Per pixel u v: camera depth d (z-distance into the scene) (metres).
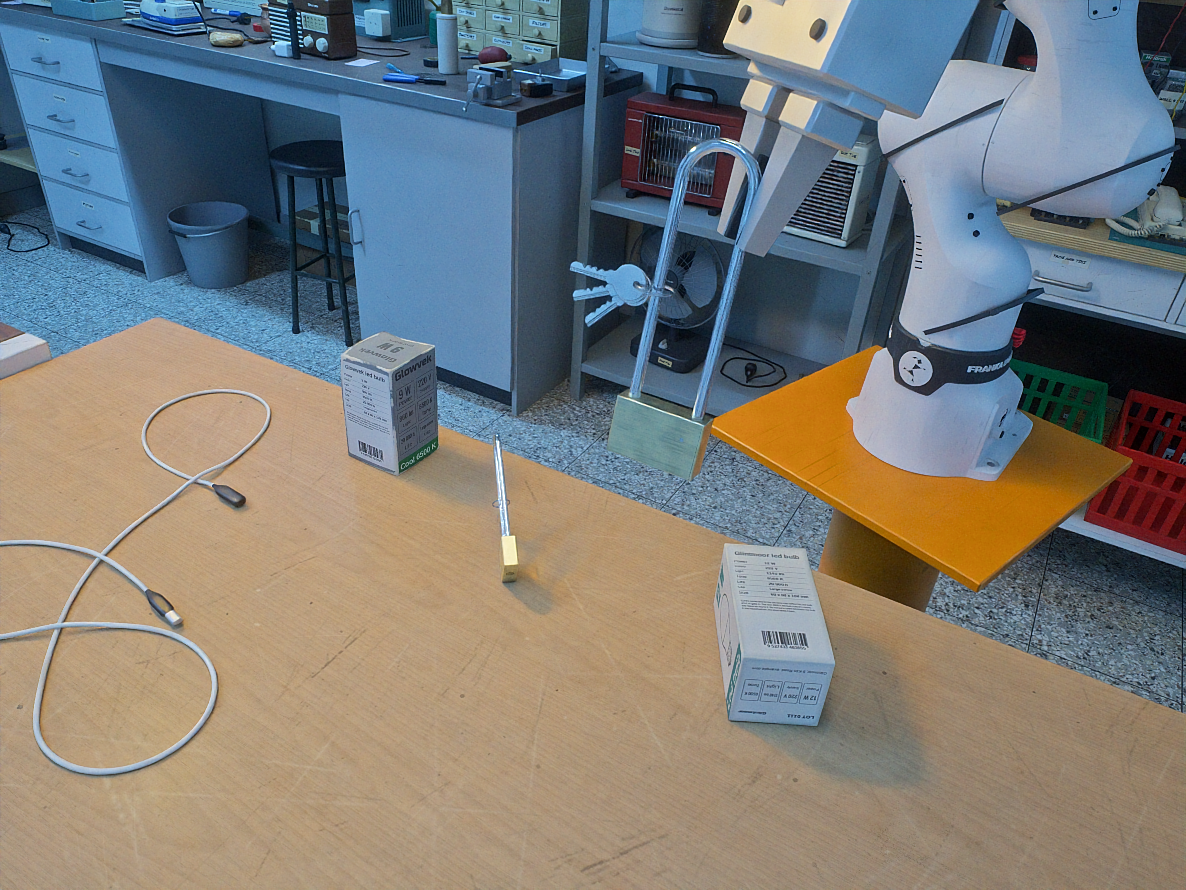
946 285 0.845
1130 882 0.544
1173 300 1.637
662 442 0.360
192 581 0.718
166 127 3.113
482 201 2.296
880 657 0.690
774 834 0.558
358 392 0.822
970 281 0.831
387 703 0.627
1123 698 0.669
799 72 0.291
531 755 0.597
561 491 0.849
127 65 2.783
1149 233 1.629
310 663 0.653
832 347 2.720
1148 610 2.063
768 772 0.596
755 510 2.301
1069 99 0.719
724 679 0.654
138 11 2.935
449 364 2.636
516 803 0.566
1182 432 2.025
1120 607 2.066
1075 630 1.993
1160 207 1.621
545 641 0.685
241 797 0.559
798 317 2.731
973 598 2.064
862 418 0.983
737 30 0.321
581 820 0.559
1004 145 0.763
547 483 0.858
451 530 0.791
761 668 0.599
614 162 2.643
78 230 3.342
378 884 0.517
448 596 0.720
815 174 0.304
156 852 0.526
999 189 0.794
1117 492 1.875
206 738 0.594
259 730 0.602
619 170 2.688
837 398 1.059
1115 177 0.719
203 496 0.812
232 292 3.230
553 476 0.869
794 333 2.763
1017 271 0.832
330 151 2.714
